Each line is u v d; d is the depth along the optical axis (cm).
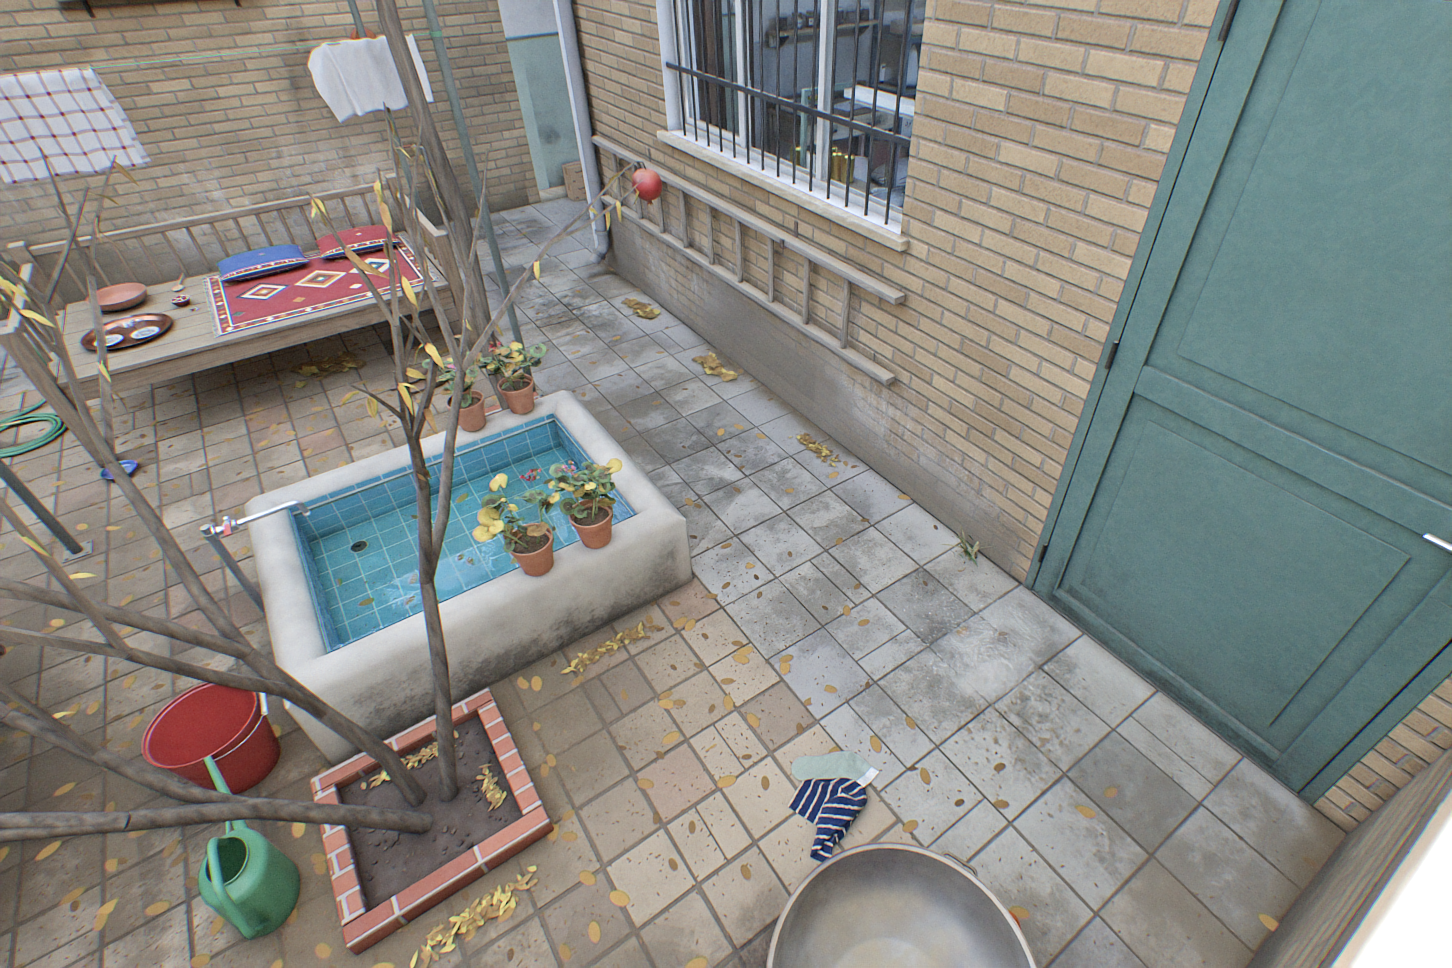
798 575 289.4
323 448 356.9
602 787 222.3
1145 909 194.9
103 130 240.1
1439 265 144.9
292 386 401.0
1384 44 139.1
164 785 155.9
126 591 285.5
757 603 278.4
